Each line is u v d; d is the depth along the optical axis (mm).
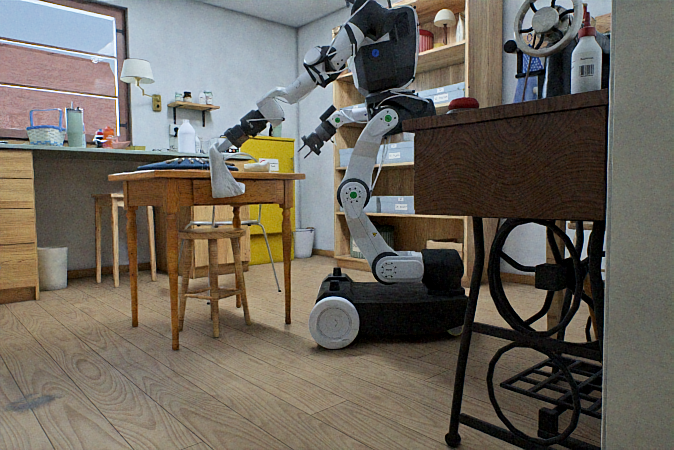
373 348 1869
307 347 1889
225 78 4312
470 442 1159
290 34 4767
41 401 1417
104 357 1797
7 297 2726
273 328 2161
